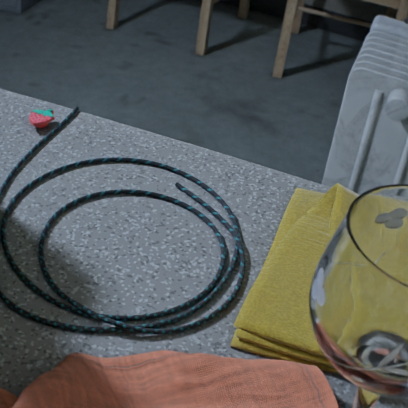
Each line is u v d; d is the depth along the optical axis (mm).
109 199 562
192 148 634
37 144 602
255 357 457
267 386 427
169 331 460
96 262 505
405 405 439
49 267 494
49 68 2615
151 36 2937
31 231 521
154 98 2531
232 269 515
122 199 565
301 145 2417
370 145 1611
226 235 548
